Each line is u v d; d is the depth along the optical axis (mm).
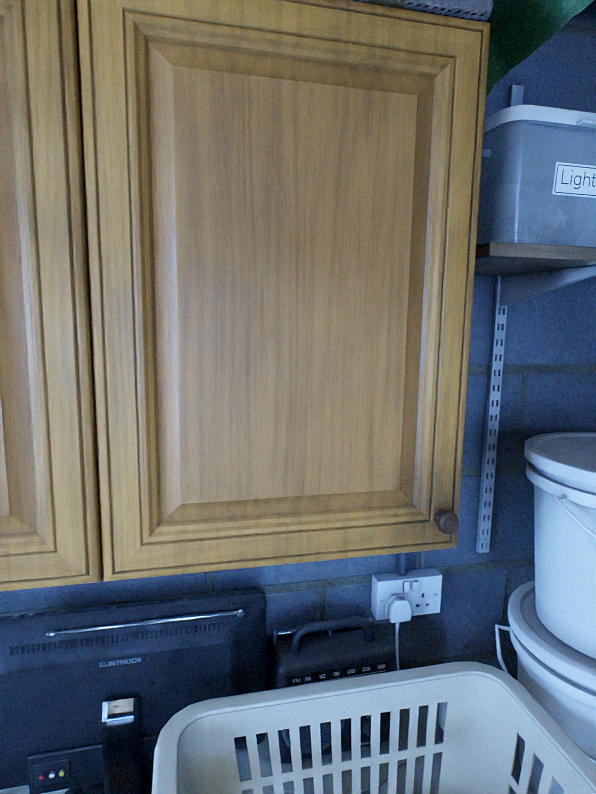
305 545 703
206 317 630
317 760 833
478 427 1102
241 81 598
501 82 998
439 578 1095
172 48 584
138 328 611
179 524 666
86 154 574
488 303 1063
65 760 846
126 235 593
